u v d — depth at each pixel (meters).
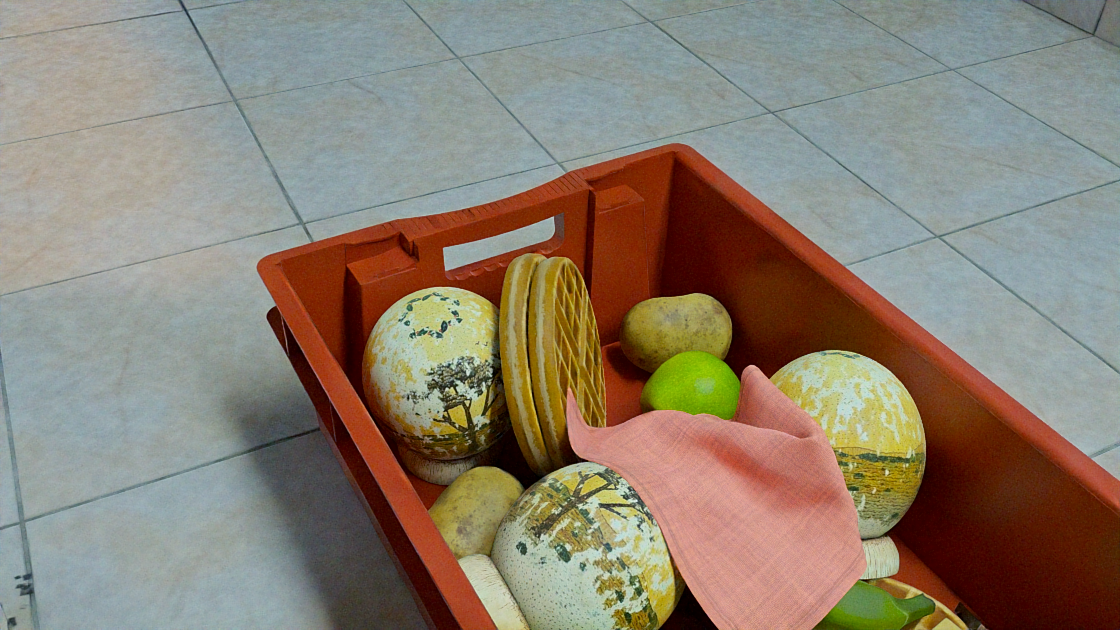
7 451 0.870
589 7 1.611
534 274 0.784
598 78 1.425
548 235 1.132
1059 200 1.214
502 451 0.860
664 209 0.974
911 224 1.167
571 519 0.661
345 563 0.790
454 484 0.767
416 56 1.463
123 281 1.051
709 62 1.472
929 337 0.748
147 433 0.890
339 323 0.855
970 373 0.719
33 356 0.961
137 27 1.514
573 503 0.668
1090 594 0.665
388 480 0.630
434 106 1.352
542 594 0.653
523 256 0.803
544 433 0.751
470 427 0.766
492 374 0.761
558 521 0.662
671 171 0.954
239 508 0.829
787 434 0.691
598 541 0.652
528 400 0.740
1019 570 0.711
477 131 1.304
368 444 0.653
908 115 1.365
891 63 1.485
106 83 1.378
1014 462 0.691
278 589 0.770
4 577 0.773
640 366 0.926
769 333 0.889
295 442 0.886
